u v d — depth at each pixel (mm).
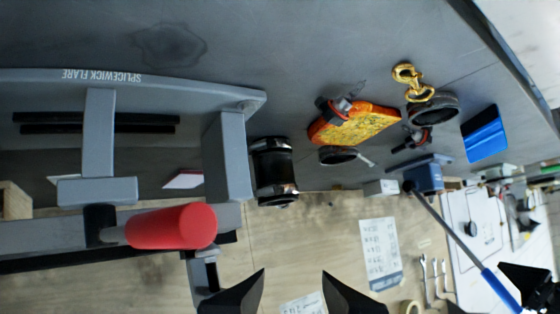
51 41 108
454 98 338
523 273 359
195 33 160
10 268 143
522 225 1598
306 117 348
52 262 172
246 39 182
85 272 446
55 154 242
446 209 1520
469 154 473
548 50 271
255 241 748
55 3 87
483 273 613
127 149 301
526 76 684
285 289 787
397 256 1163
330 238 934
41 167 255
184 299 590
